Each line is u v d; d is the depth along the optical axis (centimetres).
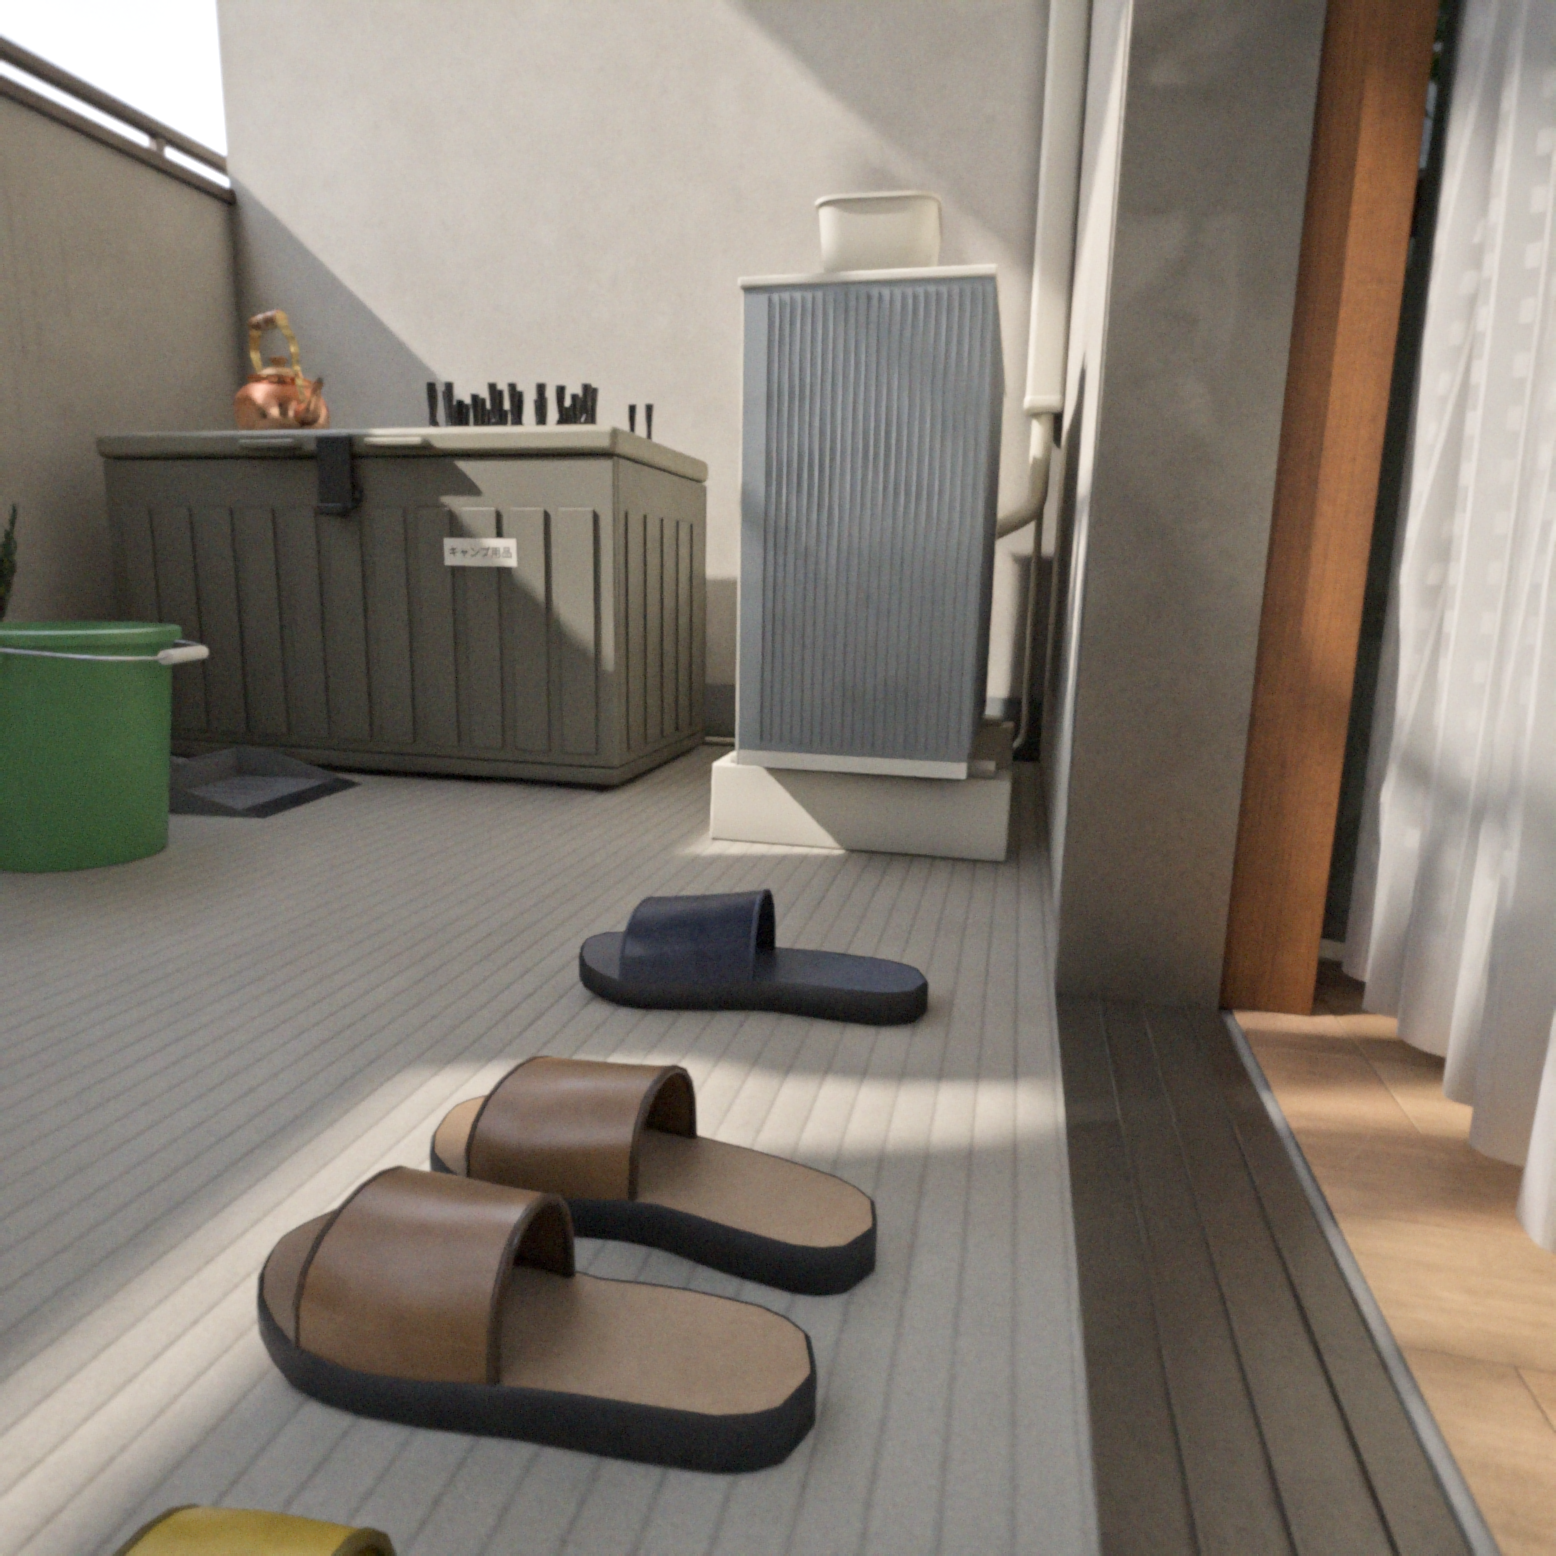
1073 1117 65.0
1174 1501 37.7
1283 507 75.6
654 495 168.0
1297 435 74.5
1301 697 77.6
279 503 165.3
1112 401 75.9
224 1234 52.1
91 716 111.3
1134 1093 68.2
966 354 109.7
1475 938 60.7
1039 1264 51.1
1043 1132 63.5
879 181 186.2
